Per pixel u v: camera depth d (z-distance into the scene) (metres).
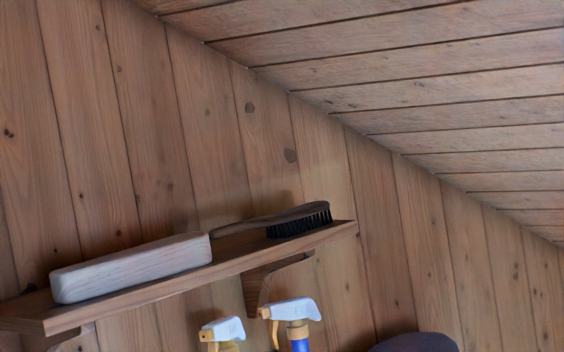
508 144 2.061
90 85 1.833
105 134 1.848
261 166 2.049
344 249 2.171
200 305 1.959
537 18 1.576
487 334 2.424
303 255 1.892
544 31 1.608
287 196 2.086
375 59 1.851
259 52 1.947
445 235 2.348
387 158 2.248
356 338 2.185
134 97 1.884
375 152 2.227
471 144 2.109
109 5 1.858
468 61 1.768
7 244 1.737
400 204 2.268
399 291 2.261
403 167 2.275
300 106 2.109
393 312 2.249
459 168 2.253
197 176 1.961
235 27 1.873
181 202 1.939
